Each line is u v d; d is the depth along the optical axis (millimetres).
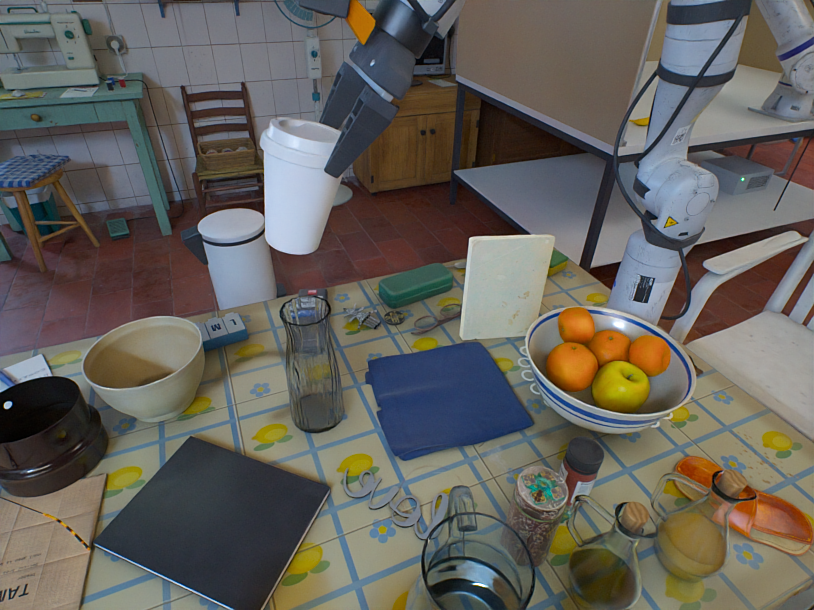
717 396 810
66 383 688
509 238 797
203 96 2835
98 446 678
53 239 2694
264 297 2099
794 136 2106
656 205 761
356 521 622
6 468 612
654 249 786
